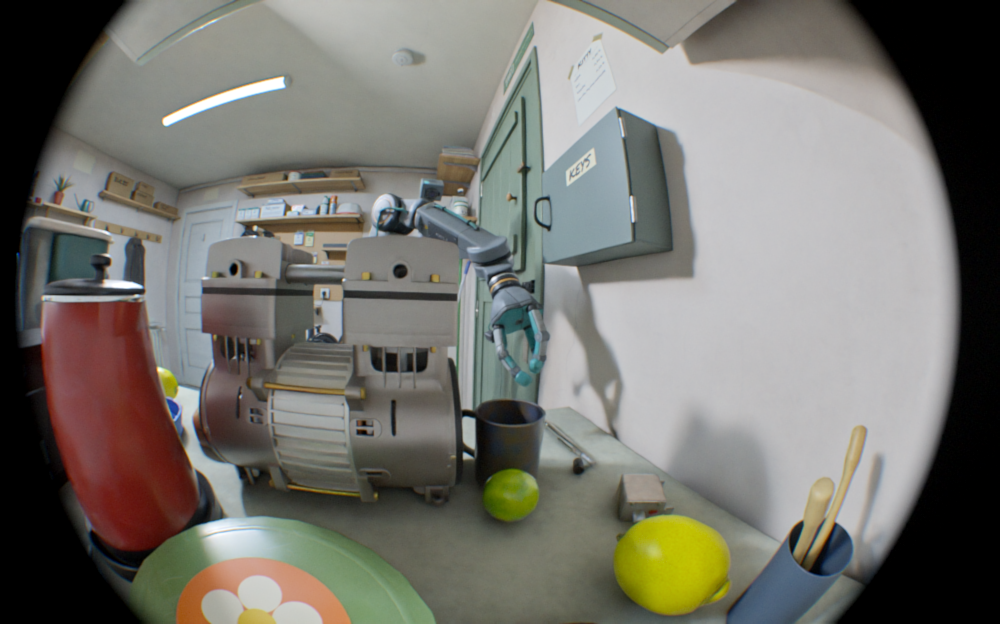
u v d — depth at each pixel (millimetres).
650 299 349
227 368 180
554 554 162
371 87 1182
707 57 171
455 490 257
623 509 191
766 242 171
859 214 61
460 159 1671
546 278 703
